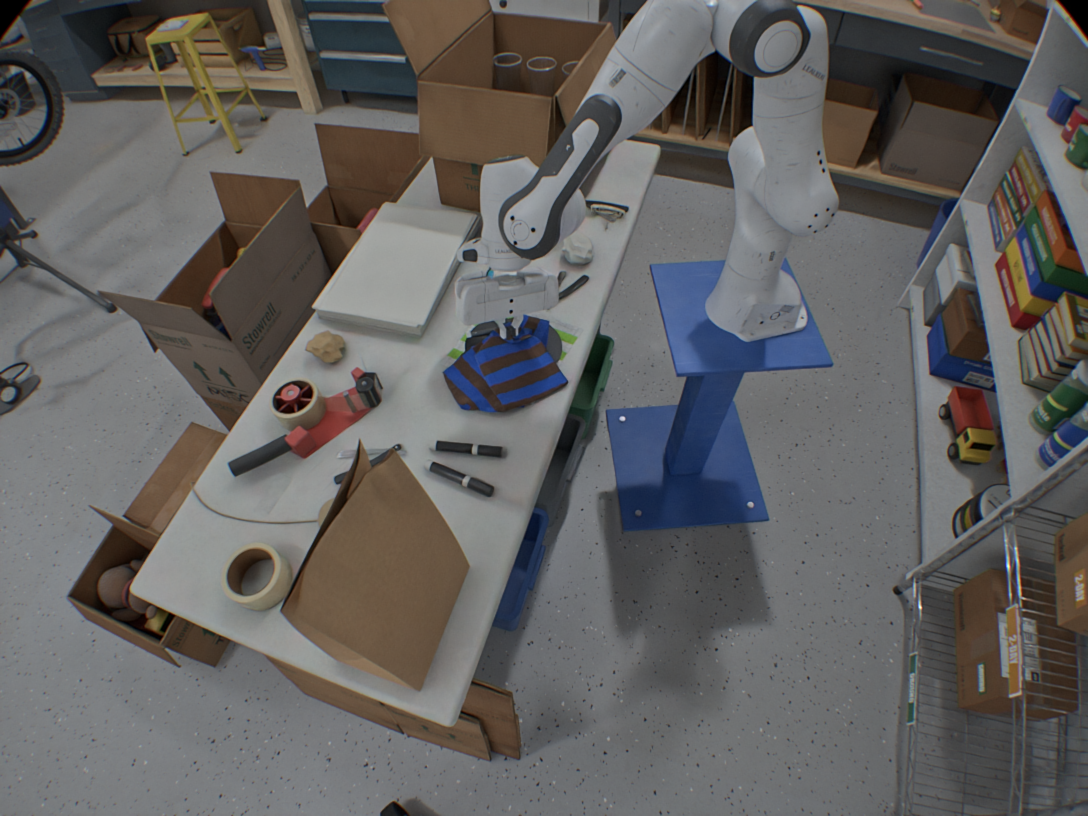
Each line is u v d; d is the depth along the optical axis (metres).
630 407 1.979
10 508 1.813
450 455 1.029
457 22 1.258
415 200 1.448
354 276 1.245
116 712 1.455
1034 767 1.293
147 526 1.486
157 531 1.468
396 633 0.696
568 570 1.667
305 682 1.340
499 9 2.378
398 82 2.941
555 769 1.385
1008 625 1.029
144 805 1.326
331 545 0.589
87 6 2.839
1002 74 1.821
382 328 1.197
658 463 1.840
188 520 0.970
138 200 2.796
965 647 1.310
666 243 2.445
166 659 1.378
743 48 0.682
